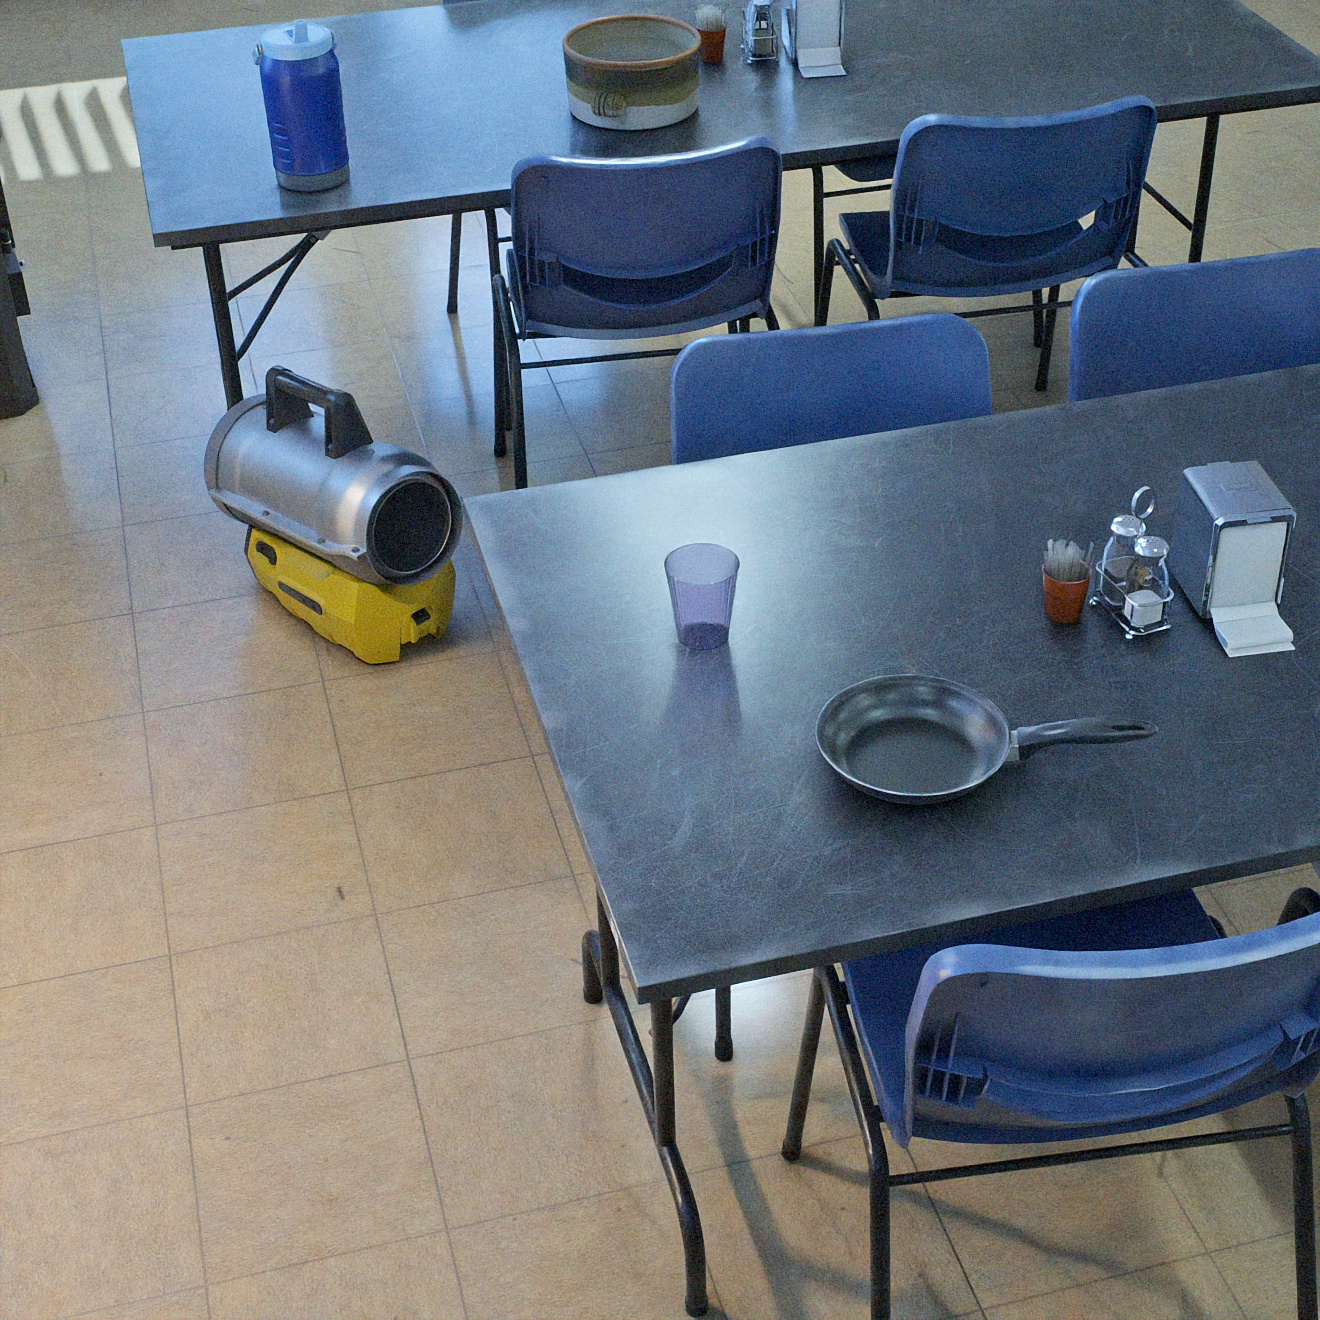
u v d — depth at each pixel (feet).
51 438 14.121
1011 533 8.563
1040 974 6.190
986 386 9.546
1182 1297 8.479
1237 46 12.902
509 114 12.205
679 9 13.578
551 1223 8.823
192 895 10.479
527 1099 9.374
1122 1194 8.900
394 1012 9.814
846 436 9.647
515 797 11.050
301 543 11.877
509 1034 9.692
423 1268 8.649
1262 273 9.976
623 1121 9.263
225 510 12.388
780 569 8.378
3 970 10.075
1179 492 8.093
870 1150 7.301
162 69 12.862
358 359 14.950
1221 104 12.271
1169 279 9.898
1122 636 7.979
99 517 13.317
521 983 9.954
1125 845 7.025
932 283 12.317
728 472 8.977
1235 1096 7.325
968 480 8.896
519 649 7.969
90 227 16.791
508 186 11.391
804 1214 8.841
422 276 15.997
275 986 9.962
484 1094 9.401
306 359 14.961
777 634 8.023
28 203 17.180
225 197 11.330
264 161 11.711
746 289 11.963
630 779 7.341
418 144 11.871
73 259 16.326
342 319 15.448
